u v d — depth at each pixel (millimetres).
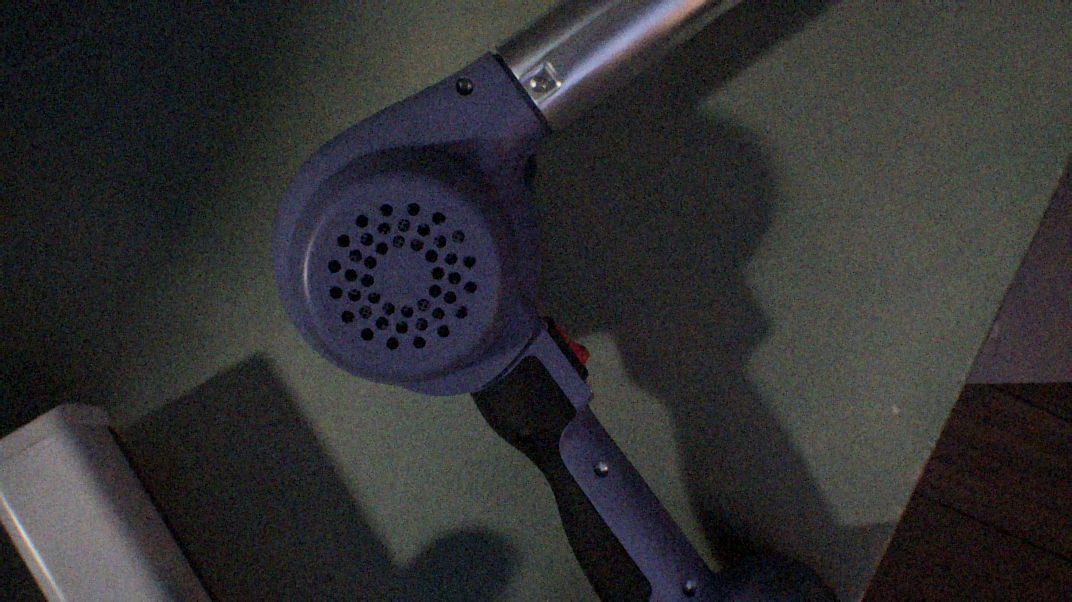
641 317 531
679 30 471
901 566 1320
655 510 485
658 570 483
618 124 524
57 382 535
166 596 483
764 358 532
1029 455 1309
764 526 538
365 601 542
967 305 530
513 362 466
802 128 524
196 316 532
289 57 522
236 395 535
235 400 535
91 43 522
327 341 439
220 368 534
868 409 534
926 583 1321
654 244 528
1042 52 521
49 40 522
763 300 530
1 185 527
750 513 538
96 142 526
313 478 537
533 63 466
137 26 522
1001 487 1312
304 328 479
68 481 479
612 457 481
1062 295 1282
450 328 440
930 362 532
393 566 541
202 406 535
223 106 524
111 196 528
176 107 524
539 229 487
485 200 441
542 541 539
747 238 528
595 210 527
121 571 481
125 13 521
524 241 476
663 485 537
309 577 541
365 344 439
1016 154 524
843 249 528
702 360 532
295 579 541
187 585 493
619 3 464
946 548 1318
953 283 529
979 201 526
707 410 534
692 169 526
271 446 536
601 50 466
